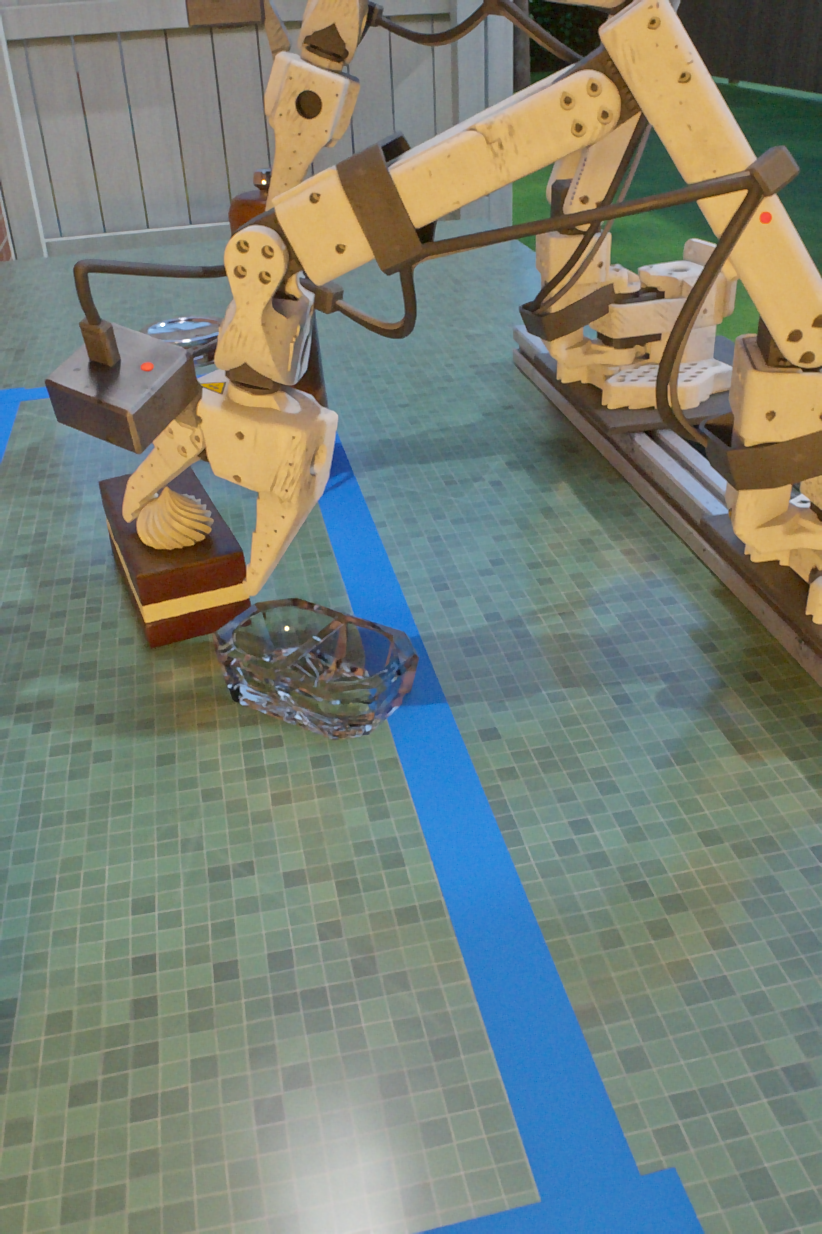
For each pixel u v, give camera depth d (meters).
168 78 3.334
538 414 0.750
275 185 0.581
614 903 0.358
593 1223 0.265
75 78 3.274
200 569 0.496
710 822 0.390
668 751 0.426
